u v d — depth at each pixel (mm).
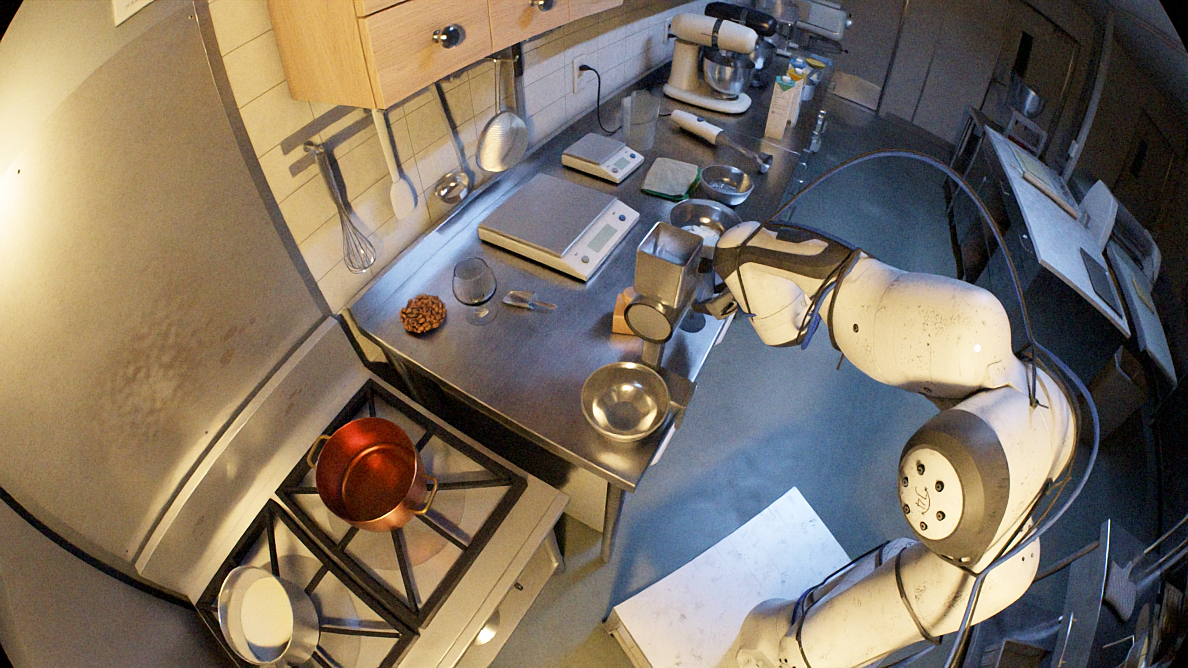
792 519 870
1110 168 2073
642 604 779
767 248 514
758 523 869
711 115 1564
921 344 308
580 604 1362
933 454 247
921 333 308
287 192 681
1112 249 1308
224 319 651
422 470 754
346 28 431
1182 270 1283
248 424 734
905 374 335
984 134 2089
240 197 593
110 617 321
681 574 813
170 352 557
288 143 633
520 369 892
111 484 460
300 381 835
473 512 814
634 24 1452
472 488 812
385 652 639
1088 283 1131
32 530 222
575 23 1171
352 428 777
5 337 203
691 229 1111
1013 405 235
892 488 1558
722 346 1989
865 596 388
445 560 756
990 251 1854
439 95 898
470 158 1093
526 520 808
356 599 694
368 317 972
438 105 860
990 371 264
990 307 267
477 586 730
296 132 637
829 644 398
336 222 817
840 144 3224
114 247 398
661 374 872
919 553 332
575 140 1418
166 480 592
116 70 271
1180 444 907
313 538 757
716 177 1247
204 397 652
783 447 1695
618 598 1374
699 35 1430
